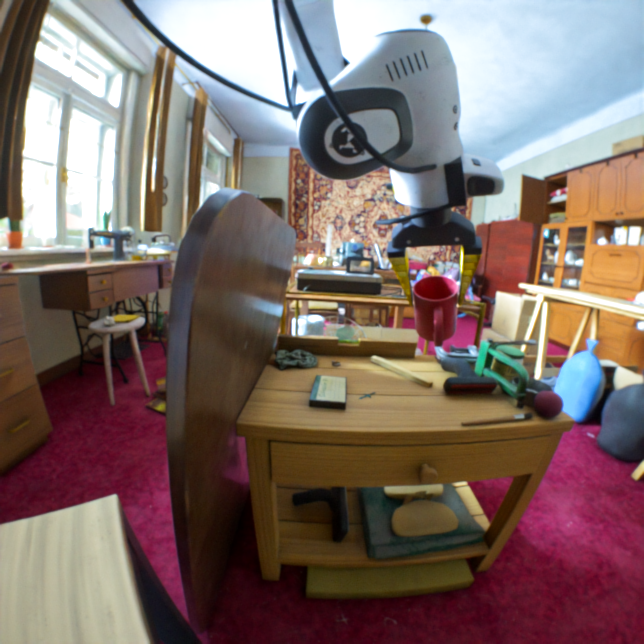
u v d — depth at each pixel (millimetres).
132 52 1445
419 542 550
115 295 1382
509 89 2339
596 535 556
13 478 624
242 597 492
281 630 424
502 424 423
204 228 184
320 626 439
